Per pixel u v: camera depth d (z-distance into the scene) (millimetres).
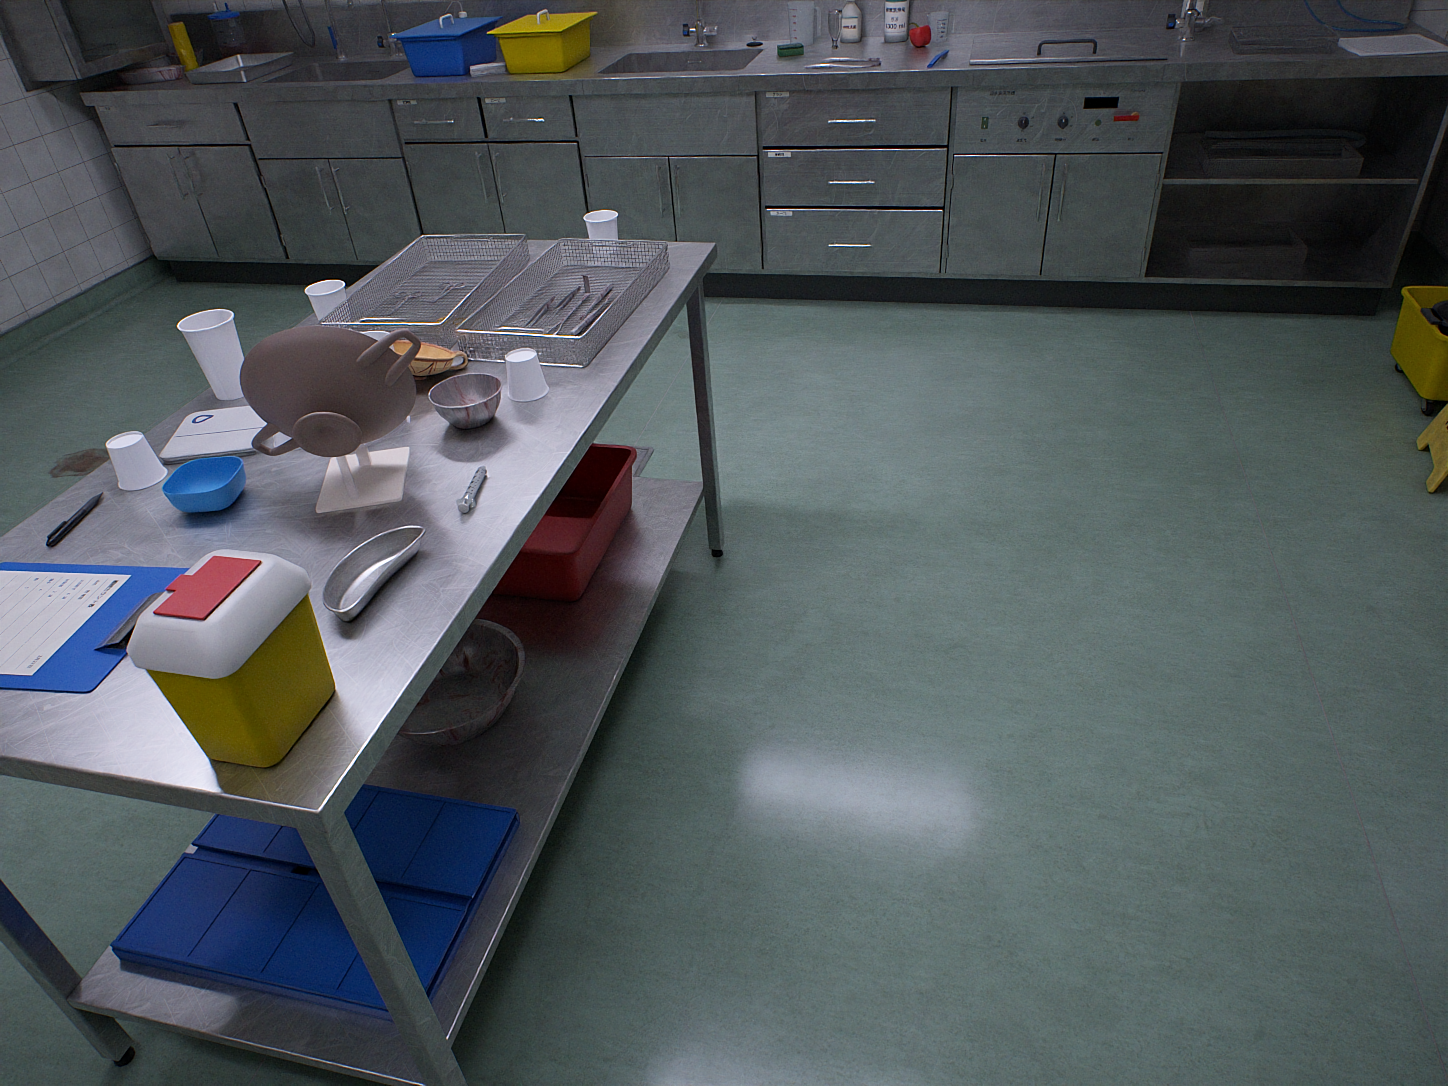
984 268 3723
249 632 928
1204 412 3095
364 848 1641
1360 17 3531
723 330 3864
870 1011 1617
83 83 4342
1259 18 3605
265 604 951
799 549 2661
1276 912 1708
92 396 3781
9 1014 1721
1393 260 3393
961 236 3674
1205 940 1675
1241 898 1734
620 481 2307
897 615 2413
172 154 4292
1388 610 2304
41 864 1981
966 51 3582
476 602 1230
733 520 2795
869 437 3116
